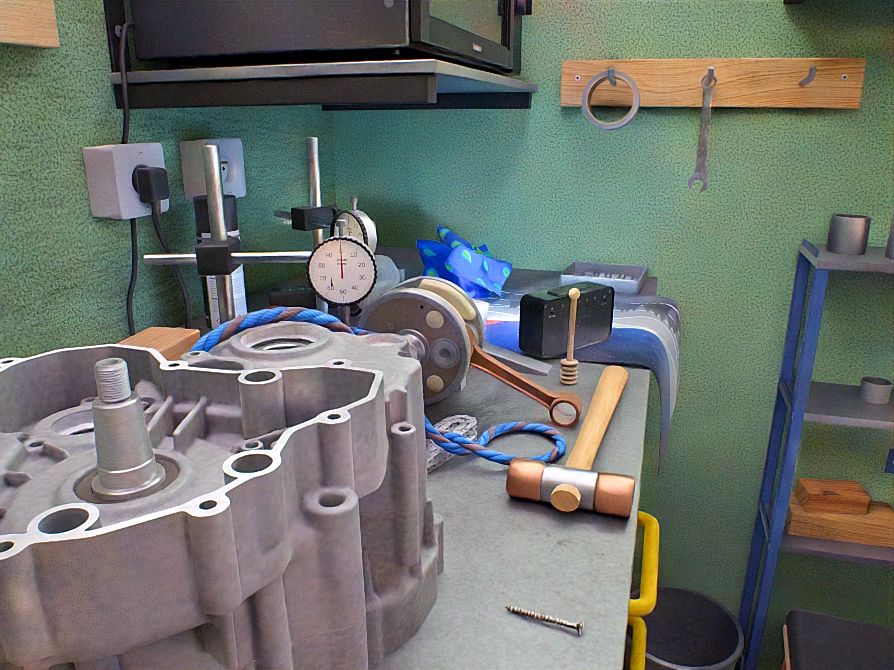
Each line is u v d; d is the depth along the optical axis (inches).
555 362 33.24
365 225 27.61
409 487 13.89
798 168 46.04
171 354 31.14
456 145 52.77
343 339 16.71
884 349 47.75
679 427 54.09
